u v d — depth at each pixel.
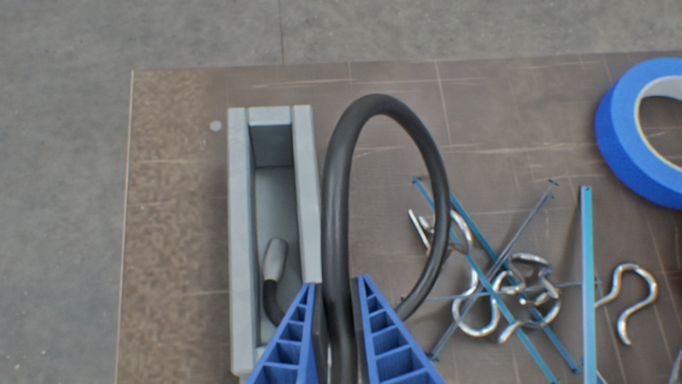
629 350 0.335
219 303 0.330
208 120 0.376
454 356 0.327
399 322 0.119
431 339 0.330
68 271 1.226
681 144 0.393
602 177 0.379
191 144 0.368
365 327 0.119
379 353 0.116
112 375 1.151
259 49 1.481
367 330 0.117
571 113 0.397
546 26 1.575
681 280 0.355
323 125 0.380
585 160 0.383
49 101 1.381
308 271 0.274
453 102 0.394
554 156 0.383
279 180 0.356
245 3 1.536
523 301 0.303
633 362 0.333
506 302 0.342
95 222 1.272
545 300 0.317
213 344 0.321
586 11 1.605
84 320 1.189
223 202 0.354
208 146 0.368
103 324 1.188
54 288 1.210
